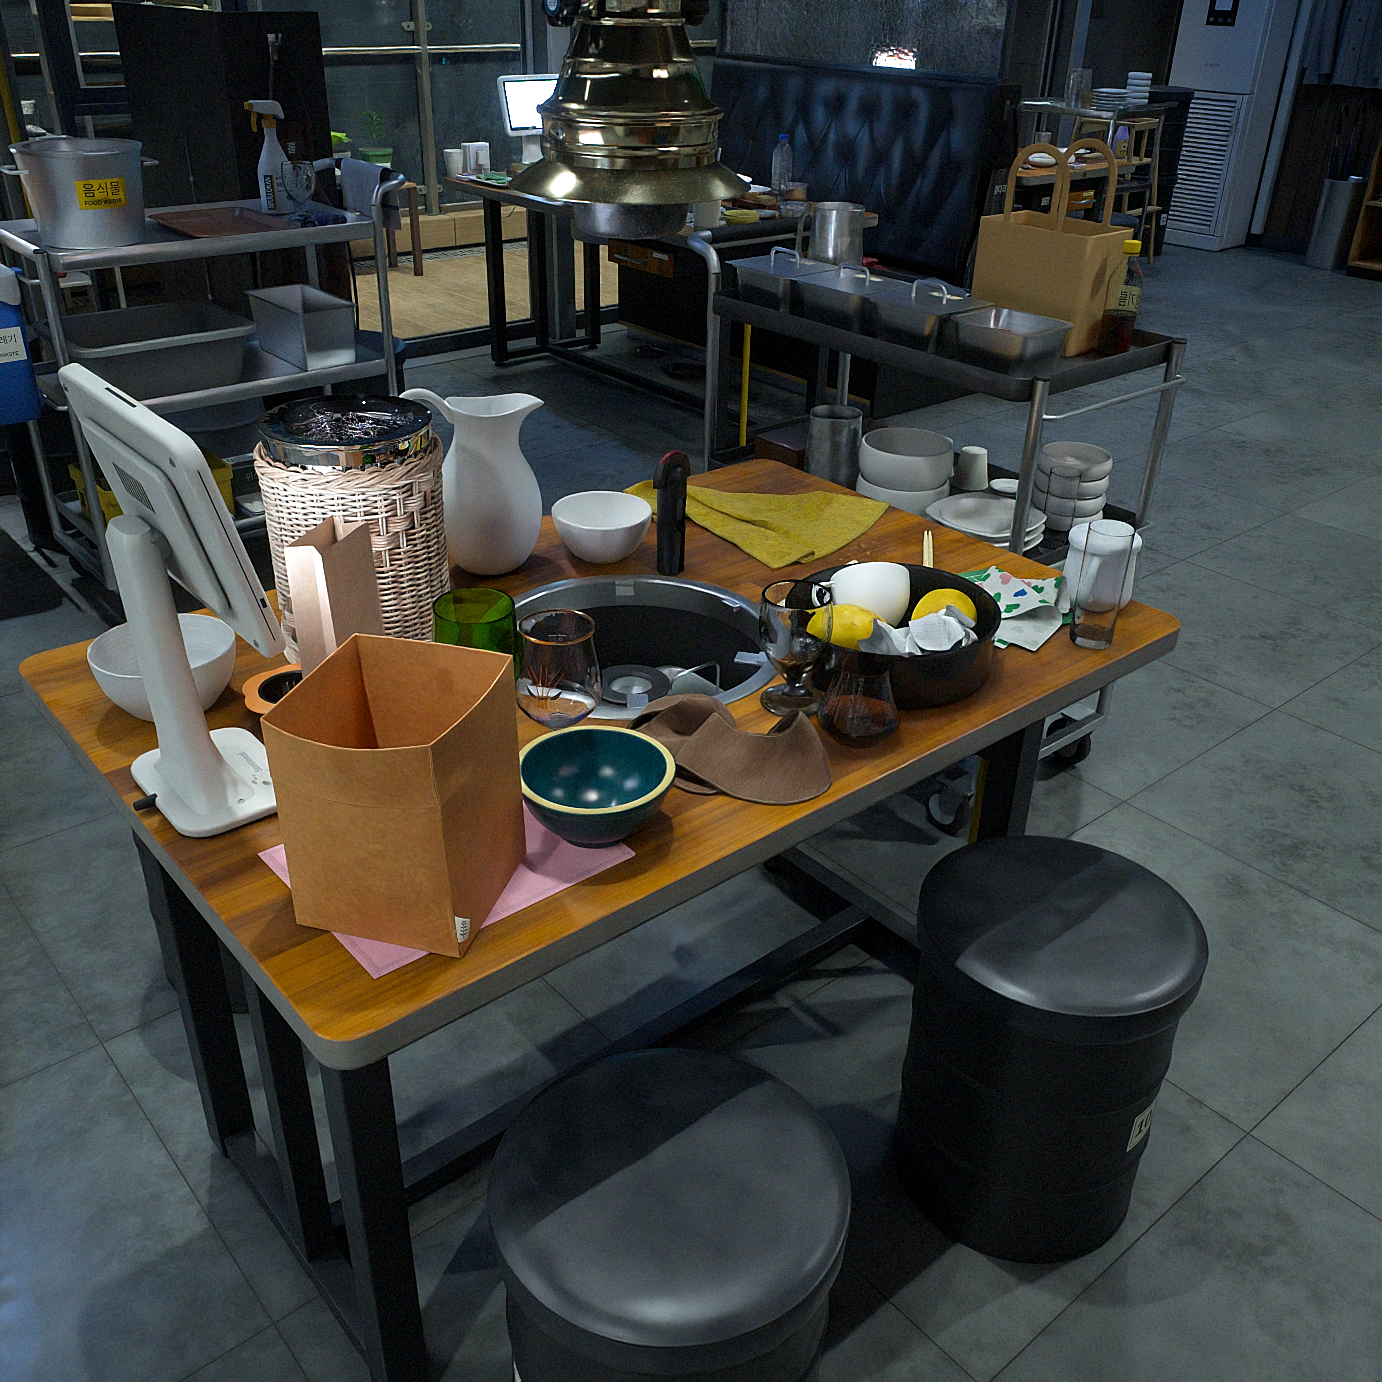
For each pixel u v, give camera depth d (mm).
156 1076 1901
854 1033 2009
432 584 1481
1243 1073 1954
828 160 5107
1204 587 3506
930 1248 1674
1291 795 2622
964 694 1460
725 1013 2041
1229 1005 2082
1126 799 2596
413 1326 1414
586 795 1255
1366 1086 1936
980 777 1966
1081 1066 1487
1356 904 2317
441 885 1034
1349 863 2425
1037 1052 1488
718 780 1293
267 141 3223
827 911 2267
